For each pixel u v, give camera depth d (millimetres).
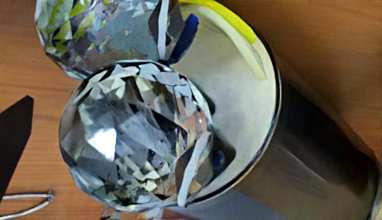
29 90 268
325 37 280
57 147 322
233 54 227
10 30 229
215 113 223
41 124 297
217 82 226
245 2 245
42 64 253
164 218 458
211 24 223
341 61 303
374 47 298
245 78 222
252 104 219
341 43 288
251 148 214
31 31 233
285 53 286
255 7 249
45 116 291
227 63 227
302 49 286
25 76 258
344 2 259
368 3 263
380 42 295
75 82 271
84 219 426
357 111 361
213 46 231
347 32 280
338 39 284
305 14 261
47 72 259
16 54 243
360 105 354
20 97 272
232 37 212
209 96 225
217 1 241
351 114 363
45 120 294
